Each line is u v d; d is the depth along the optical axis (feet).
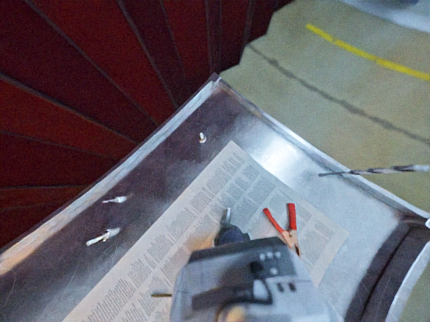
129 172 1.021
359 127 4.122
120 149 3.221
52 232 0.944
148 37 2.149
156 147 1.063
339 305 0.864
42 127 2.097
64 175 2.676
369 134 4.075
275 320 0.355
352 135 4.074
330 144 4.022
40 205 3.051
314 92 4.385
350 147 3.999
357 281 0.887
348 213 0.961
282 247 0.503
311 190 0.991
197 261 0.494
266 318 0.360
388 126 4.116
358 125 4.136
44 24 1.688
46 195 2.804
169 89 2.961
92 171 3.084
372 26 4.776
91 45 1.924
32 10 1.626
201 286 0.480
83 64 1.983
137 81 2.488
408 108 4.215
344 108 4.255
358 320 0.855
